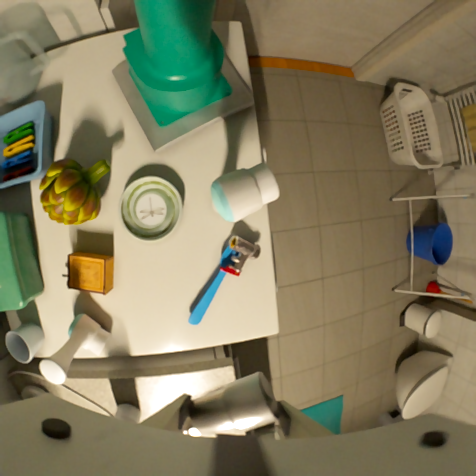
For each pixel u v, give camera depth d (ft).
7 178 0.939
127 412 1.081
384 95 4.516
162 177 1.167
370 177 4.536
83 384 1.111
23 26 0.730
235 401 0.350
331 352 4.665
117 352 1.177
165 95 0.889
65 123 1.031
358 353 4.828
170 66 0.769
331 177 4.358
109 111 1.079
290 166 4.187
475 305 3.920
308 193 4.288
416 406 3.575
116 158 1.112
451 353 4.064
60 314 1.098
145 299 1.192
